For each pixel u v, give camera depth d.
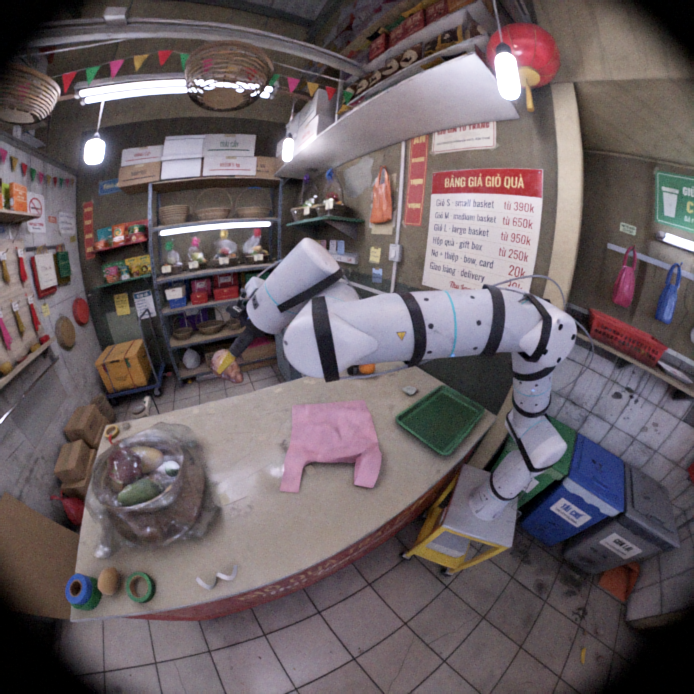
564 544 0.566
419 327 0.273
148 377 1.694
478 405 0.828
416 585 0.626
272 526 0.395
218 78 0.363
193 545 0.285
